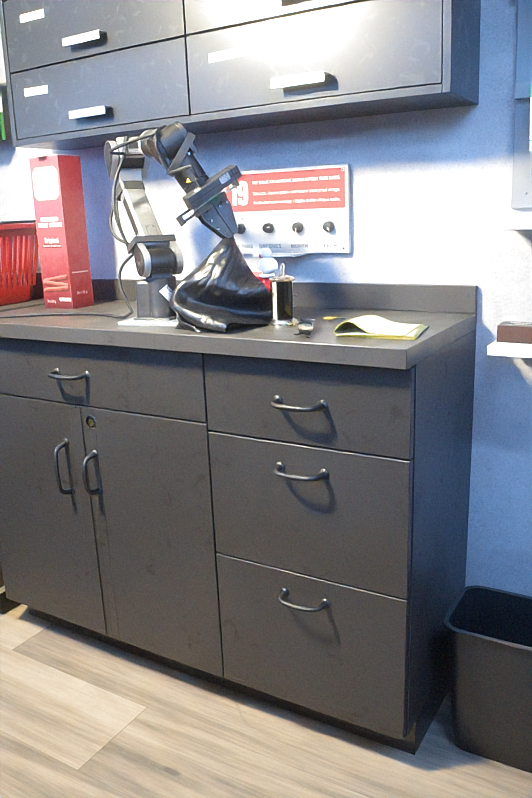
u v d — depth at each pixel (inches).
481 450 62.63
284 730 61.32
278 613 57.86
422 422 49.62
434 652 59.48
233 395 54.65
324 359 48.42
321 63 53.39
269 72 55.75
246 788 55.04
